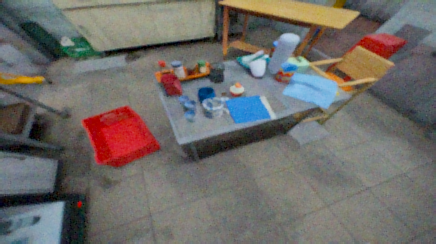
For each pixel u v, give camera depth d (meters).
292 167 1.184
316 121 1.468
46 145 1.126
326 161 1.218
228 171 1.159
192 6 1.883
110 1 1.583
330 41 2.503
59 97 1.631
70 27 1.979
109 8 1.646
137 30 1.932
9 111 1.099
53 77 1.840
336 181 1.122
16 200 0.652
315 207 1.017
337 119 1.486
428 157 1.249
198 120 0.609
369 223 0.965
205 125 0.594
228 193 1.064
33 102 1.195
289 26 2.477
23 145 1.270
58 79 1.818
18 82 1.694
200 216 0.978
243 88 0.676
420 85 1.375
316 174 1.153
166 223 0.953
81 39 2.114
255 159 1.221
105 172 1.144
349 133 1.386
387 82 1.571
